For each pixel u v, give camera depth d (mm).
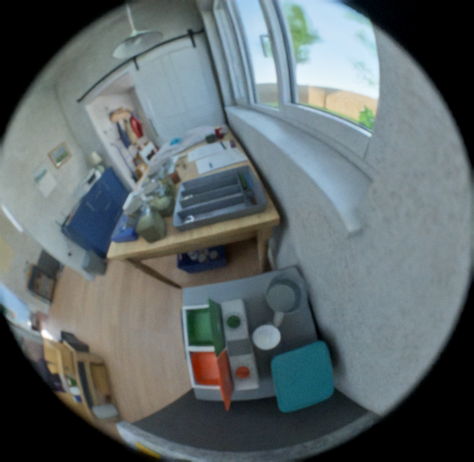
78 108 687
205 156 923
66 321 814
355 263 189
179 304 1038
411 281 62
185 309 419
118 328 890
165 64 789
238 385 222
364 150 188
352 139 209
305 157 296
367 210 147
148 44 267
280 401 128
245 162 761
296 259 531
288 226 556
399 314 68
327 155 292
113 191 1746
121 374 535
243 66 610
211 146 1029
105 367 532
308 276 428
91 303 1073
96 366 437
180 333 875
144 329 900
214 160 829
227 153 862
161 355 744
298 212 425
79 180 1262
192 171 815
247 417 129
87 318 925
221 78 1001
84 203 1135
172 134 1597
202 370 296
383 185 106
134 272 1303
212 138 1033
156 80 938
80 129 964
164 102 1214
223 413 157
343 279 229
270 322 365
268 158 573
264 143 556
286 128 457
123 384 450
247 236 615
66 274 1469
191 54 764
